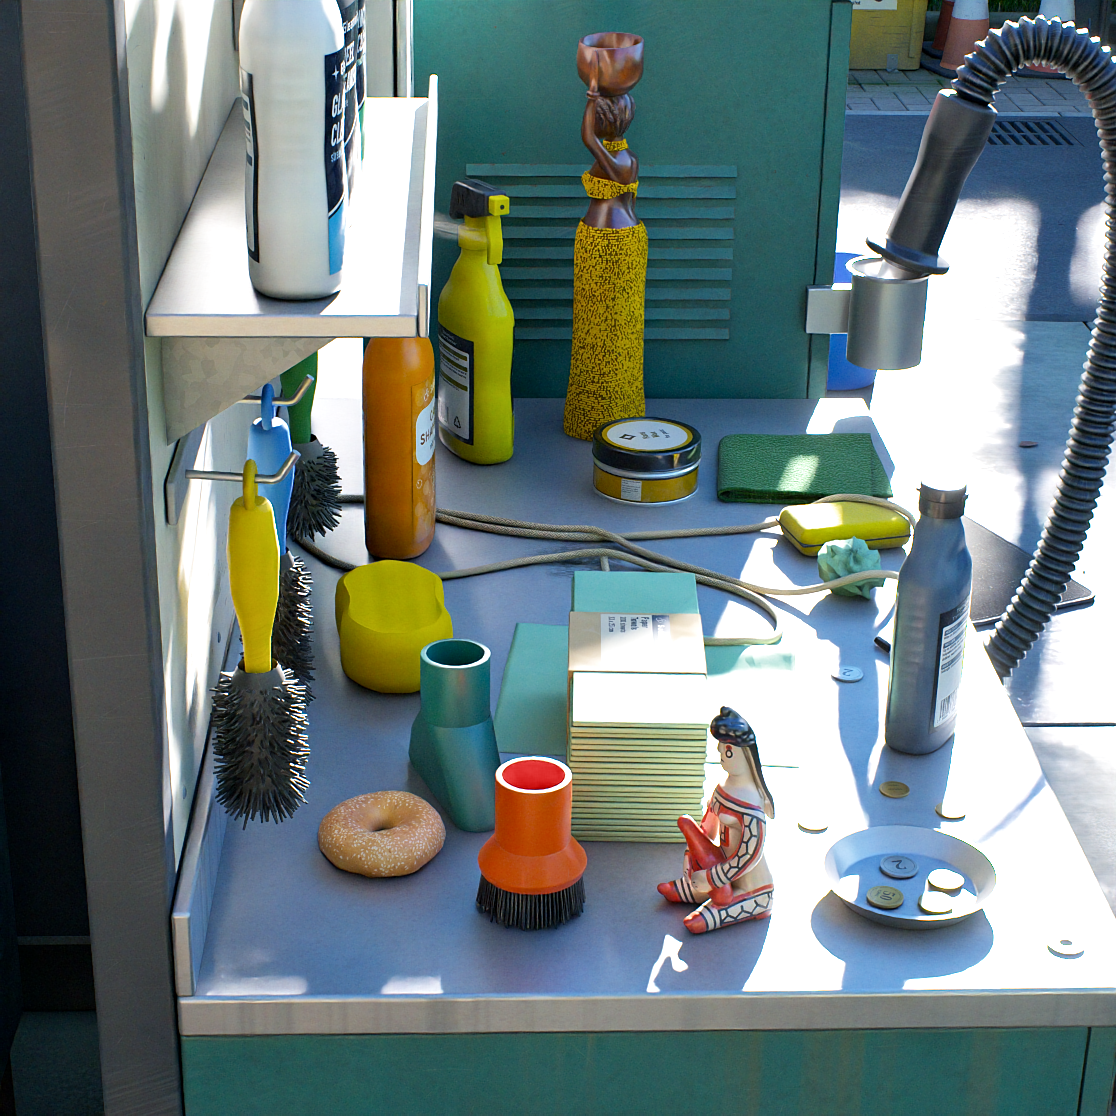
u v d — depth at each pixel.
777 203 2.347
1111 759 3.501
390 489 1.944
